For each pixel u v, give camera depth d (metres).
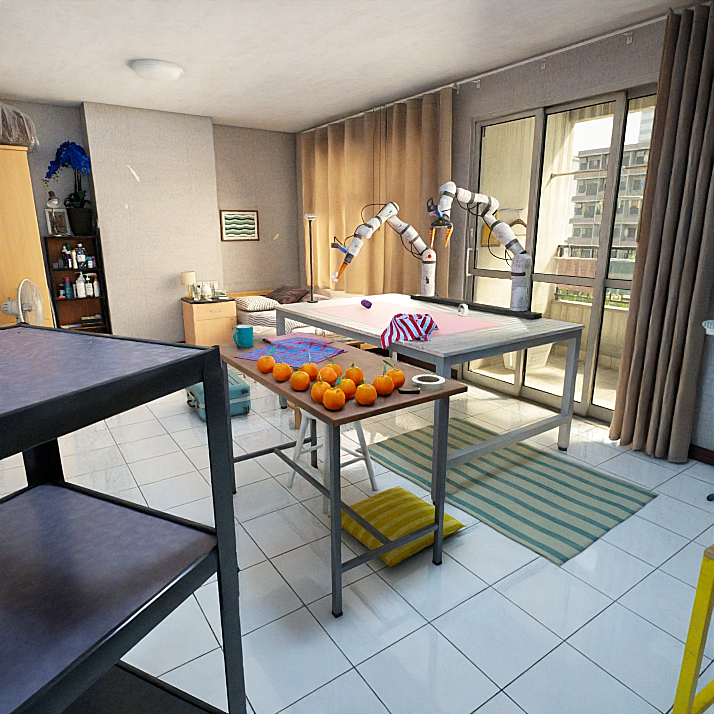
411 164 4.093
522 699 1.367
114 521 1.036
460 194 2.929
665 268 2.591
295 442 2.573
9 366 0.784
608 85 2.887
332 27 2.784
